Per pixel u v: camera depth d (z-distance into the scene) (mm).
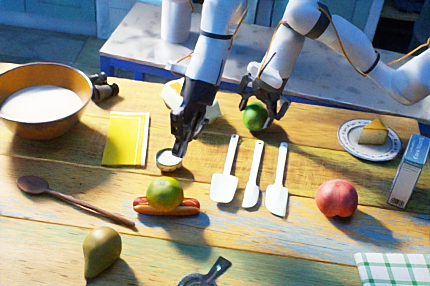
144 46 1868
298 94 1756
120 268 1212
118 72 3074
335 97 1750
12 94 1509
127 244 1260
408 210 1412
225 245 1282
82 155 1455
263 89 1496
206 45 1239
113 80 1703
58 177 1392
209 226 1319
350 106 1739
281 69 1418
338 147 1566
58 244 1244
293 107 1682
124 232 1285
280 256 1276
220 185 1400
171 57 1834
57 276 1184
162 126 1571
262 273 1234
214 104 1546
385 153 1545
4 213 1295
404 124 1668
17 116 1445
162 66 1807
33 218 1291
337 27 1336
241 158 1498
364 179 1480
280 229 1331
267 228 1329
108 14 3193
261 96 1508
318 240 1316
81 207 1328
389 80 1414
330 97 1748
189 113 1255
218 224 1326
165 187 1269
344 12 3037
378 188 1460
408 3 3098
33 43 3206
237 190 1412
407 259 1274
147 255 1243
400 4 3111
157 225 1308
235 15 1246
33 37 3250
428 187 1479
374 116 1684
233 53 1884
